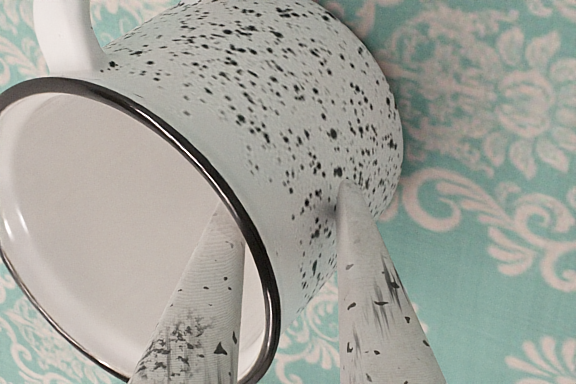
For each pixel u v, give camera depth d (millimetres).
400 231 278
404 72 249
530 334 272
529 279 262
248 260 282
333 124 226
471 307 279
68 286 257
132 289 266
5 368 453
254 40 226
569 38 220
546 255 255
